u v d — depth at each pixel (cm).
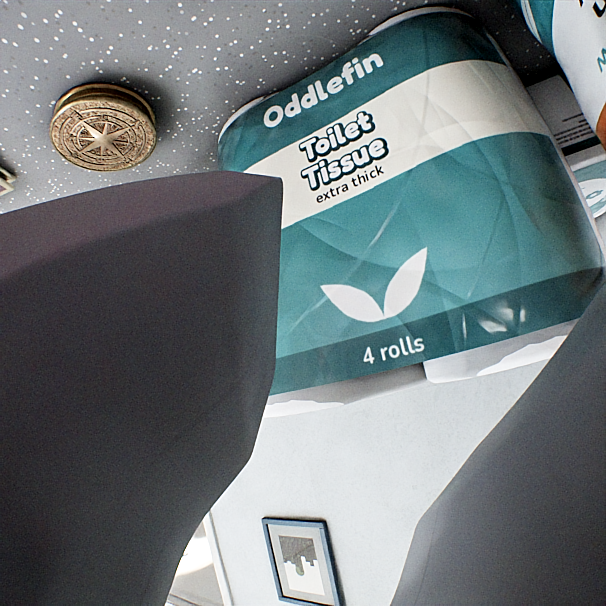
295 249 17.9
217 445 6.7
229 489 112.0
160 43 15.7
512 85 14.4
